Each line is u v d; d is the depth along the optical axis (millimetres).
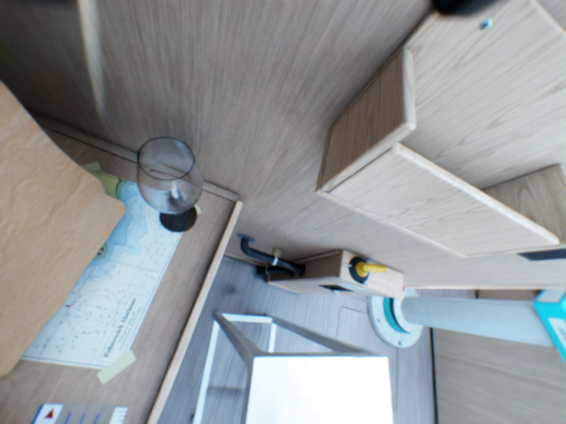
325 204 449
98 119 378
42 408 286
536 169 240
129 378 330
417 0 154
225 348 1087
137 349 344
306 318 1298
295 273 939
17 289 232
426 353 1545
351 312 1427
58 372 304
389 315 1427
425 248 520
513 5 138
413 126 132
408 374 1433
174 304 384
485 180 272
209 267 420
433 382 1486
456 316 1121
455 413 1307
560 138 204
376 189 196
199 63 237
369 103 188
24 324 265
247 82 244
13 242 202
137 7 202
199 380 1005
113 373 324
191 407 962
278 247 845
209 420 970
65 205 241
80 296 340
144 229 406
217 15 192
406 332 1423
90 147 418
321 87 228
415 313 1326
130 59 254
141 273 380
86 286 347
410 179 173
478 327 1038
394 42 178
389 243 546
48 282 274
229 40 208
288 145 318
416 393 1408
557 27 142
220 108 287
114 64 266
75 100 347
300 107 256
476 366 1303
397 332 1458
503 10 141
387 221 244
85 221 292
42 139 186
